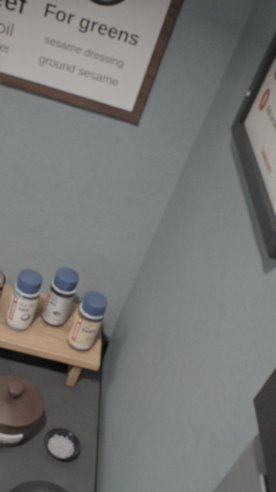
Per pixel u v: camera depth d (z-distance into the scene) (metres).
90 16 1.054
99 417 1.444
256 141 0.843
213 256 0.928
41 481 1.168
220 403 0.763
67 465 1.236
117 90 1.138
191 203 1.122
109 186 1.285
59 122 1.199
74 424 1.316
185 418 0.873
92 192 1.297
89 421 1.334
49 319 1.355
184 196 1.183
